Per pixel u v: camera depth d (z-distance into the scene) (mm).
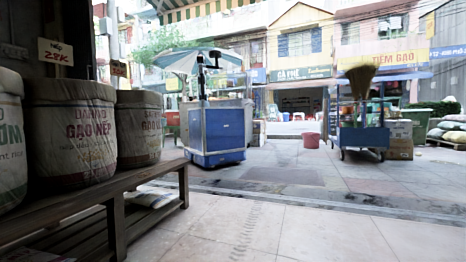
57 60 858
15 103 591
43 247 779
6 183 547
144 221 954
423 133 3125
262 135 3586
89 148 753
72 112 708
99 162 788
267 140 4276
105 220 974
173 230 972
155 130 1098
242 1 3041
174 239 900
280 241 864
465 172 1738
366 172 1820
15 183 574
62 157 694
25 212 578
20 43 1884
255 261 750
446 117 3036
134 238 837
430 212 1072
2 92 530
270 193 1395
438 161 2134
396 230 920
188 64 5398
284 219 1045
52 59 842
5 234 467
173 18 3512
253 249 817
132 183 811
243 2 3036
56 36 1986
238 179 1726
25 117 696
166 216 1113
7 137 547
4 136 540
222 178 1766
